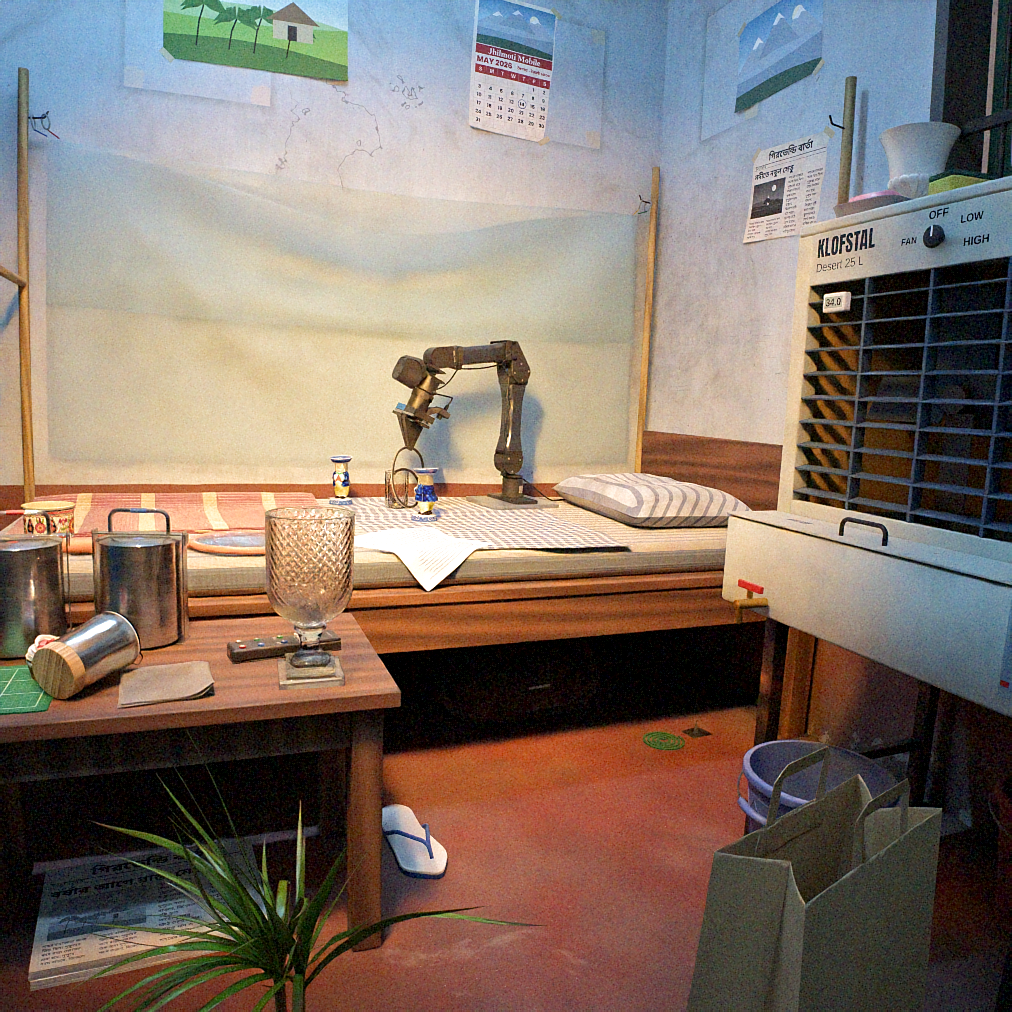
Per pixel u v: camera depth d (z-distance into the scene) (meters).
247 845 1.327
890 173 1.265
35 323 1.972
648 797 1.616
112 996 0.997
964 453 1.092
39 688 0.993
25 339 1.923
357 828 1.089
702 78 2.339
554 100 2.406
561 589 1.623
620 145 2.511
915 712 1.578
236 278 2.141
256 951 0.654
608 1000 1.044
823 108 1.874
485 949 1.138
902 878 0.786
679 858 1.396
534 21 2.342
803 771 1.360
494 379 2.468
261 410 2.218
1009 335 0.954
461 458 2.465
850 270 1.189
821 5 1.861
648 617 1.723
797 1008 0.673
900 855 0.779
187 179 2.056
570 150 2.450
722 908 0.751
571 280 2.516
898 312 1.364
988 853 1.424
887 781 1.237
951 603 0.910
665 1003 1.041
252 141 2.102
